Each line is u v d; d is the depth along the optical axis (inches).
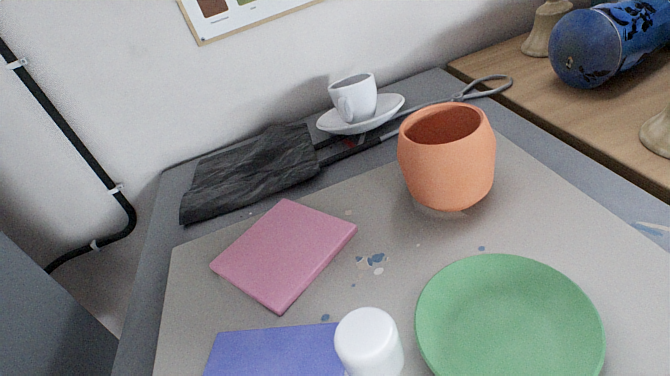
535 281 9.63
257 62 21.98
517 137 16.29
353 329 7.94
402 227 13.21
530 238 11.39
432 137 14.15
